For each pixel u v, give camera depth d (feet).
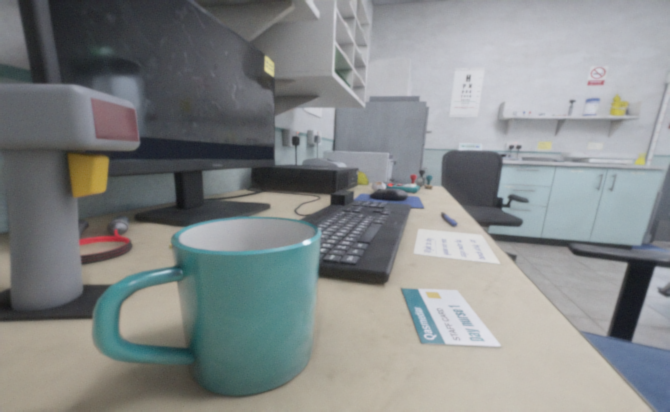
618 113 8.747
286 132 4.271
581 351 0.659
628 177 7.956
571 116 8.883
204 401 0.493
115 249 1.113
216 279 0.441
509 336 0.706
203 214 1.784
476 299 0.888
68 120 0.596
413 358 0.616
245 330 0.467
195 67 1.613
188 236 0.558
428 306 0.829
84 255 1.041
